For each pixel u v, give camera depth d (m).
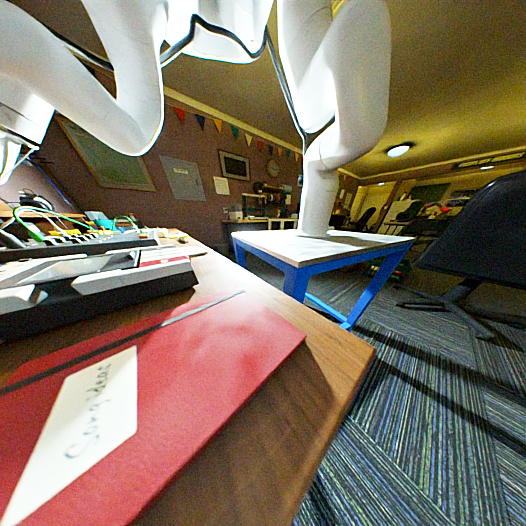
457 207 4.359
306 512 0.302
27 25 0.113
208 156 1.725
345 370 0.078
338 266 0.247
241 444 0.053
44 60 0.122
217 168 1.845
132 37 0.159
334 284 1.321
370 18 0.155
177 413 0.056
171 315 0.111
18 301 0.089
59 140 1.097
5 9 0.108
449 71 1.144
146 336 0.092
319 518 0.296
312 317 0.120
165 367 0.073
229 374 0.069
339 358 0.085
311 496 0.320
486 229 0.575
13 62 0.119
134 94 0.204
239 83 1.236
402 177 3.618
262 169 2.233
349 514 0.300
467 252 0.646
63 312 0.105
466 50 1.000
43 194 0.941
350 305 1.007
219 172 1.881
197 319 0.107
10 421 0.054
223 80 1.208
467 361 0.614
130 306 0.136
